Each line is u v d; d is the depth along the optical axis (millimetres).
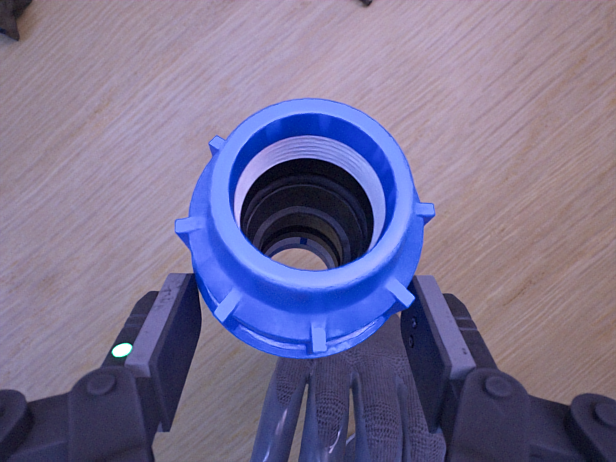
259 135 89
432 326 102
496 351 423
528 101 395
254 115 88
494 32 387
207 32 380
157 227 399
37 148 388
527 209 407
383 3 382
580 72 393
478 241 409
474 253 410
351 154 100
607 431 76
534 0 385
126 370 87
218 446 426
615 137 401
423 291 114
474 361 97
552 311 419
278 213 143
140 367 91
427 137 396
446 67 389
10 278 401
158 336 97
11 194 392
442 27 385
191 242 100
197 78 385
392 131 395
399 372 241
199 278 121
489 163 401
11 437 75
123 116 387
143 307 113
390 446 198
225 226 81
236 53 383
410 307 120
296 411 216
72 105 385
